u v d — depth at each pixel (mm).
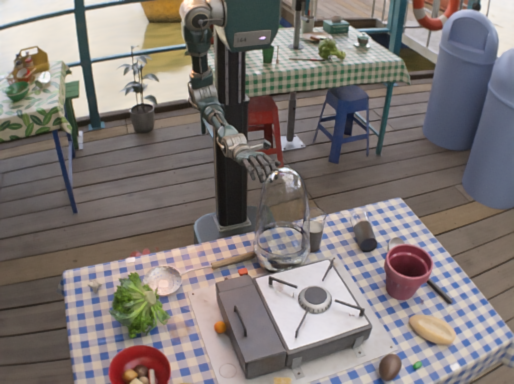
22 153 3181
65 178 2496
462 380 1137
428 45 5077
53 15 2920
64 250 2413
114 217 2663
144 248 2461
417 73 4407
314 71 2636
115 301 1136
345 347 1156
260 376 1083
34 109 2190
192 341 1166
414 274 1321
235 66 1768
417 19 3910
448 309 1255
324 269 1280
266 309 1169
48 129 2250
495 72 2474
